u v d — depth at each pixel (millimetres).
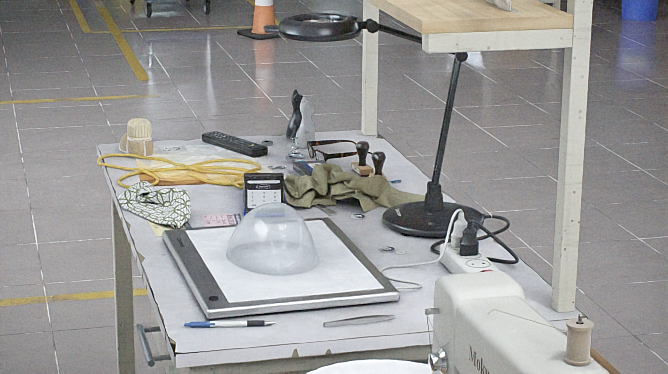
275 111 7082
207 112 7049
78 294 4624
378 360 2122
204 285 2357
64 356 4144
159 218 2742
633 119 6990
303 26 2558
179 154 3221
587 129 6787
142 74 7886
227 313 2262
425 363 2329
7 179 5889
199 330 2225
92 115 6967
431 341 2233
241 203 2868
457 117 6996
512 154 6339
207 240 2575
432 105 7237
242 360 2163
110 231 5251
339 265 2453
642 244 5163
